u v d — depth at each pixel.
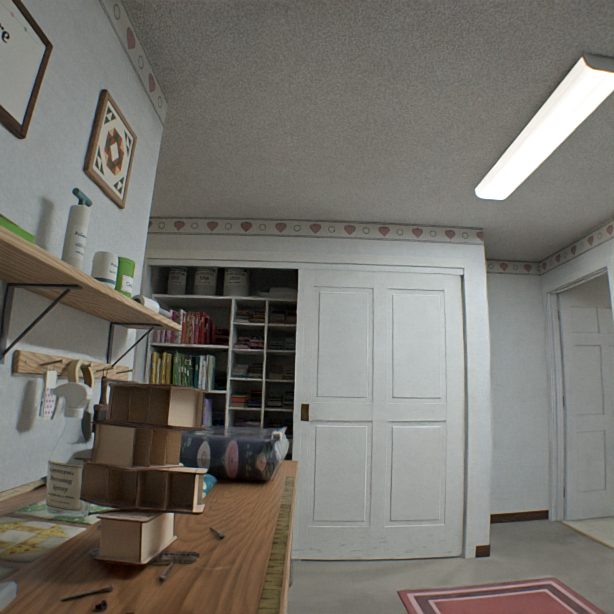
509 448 3.611
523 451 3.606
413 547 2.744
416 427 2.917
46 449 0.993
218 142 2.184
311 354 3.003
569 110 1.656
